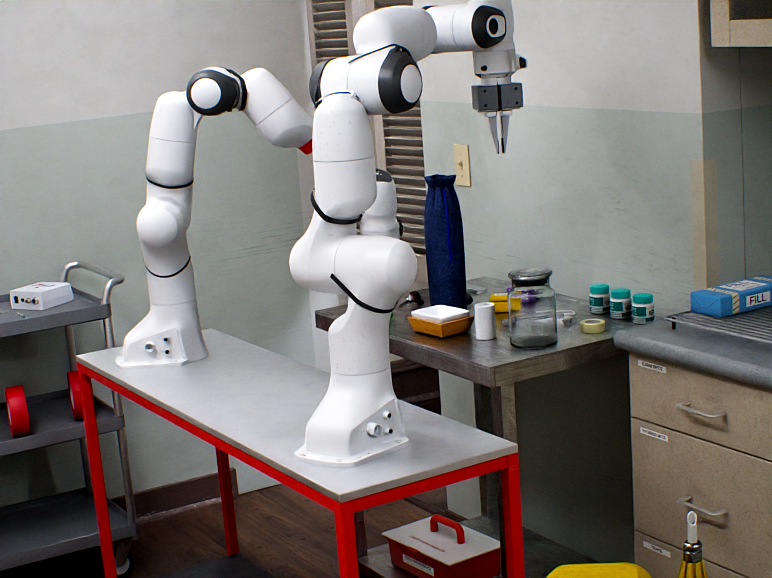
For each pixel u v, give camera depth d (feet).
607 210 10.599
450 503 13.439
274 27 14.702
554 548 11.510
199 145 14.459
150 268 10.496
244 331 15.051
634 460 9.440
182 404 9.465
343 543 7.551
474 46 9.018
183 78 14.255
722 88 9.590
